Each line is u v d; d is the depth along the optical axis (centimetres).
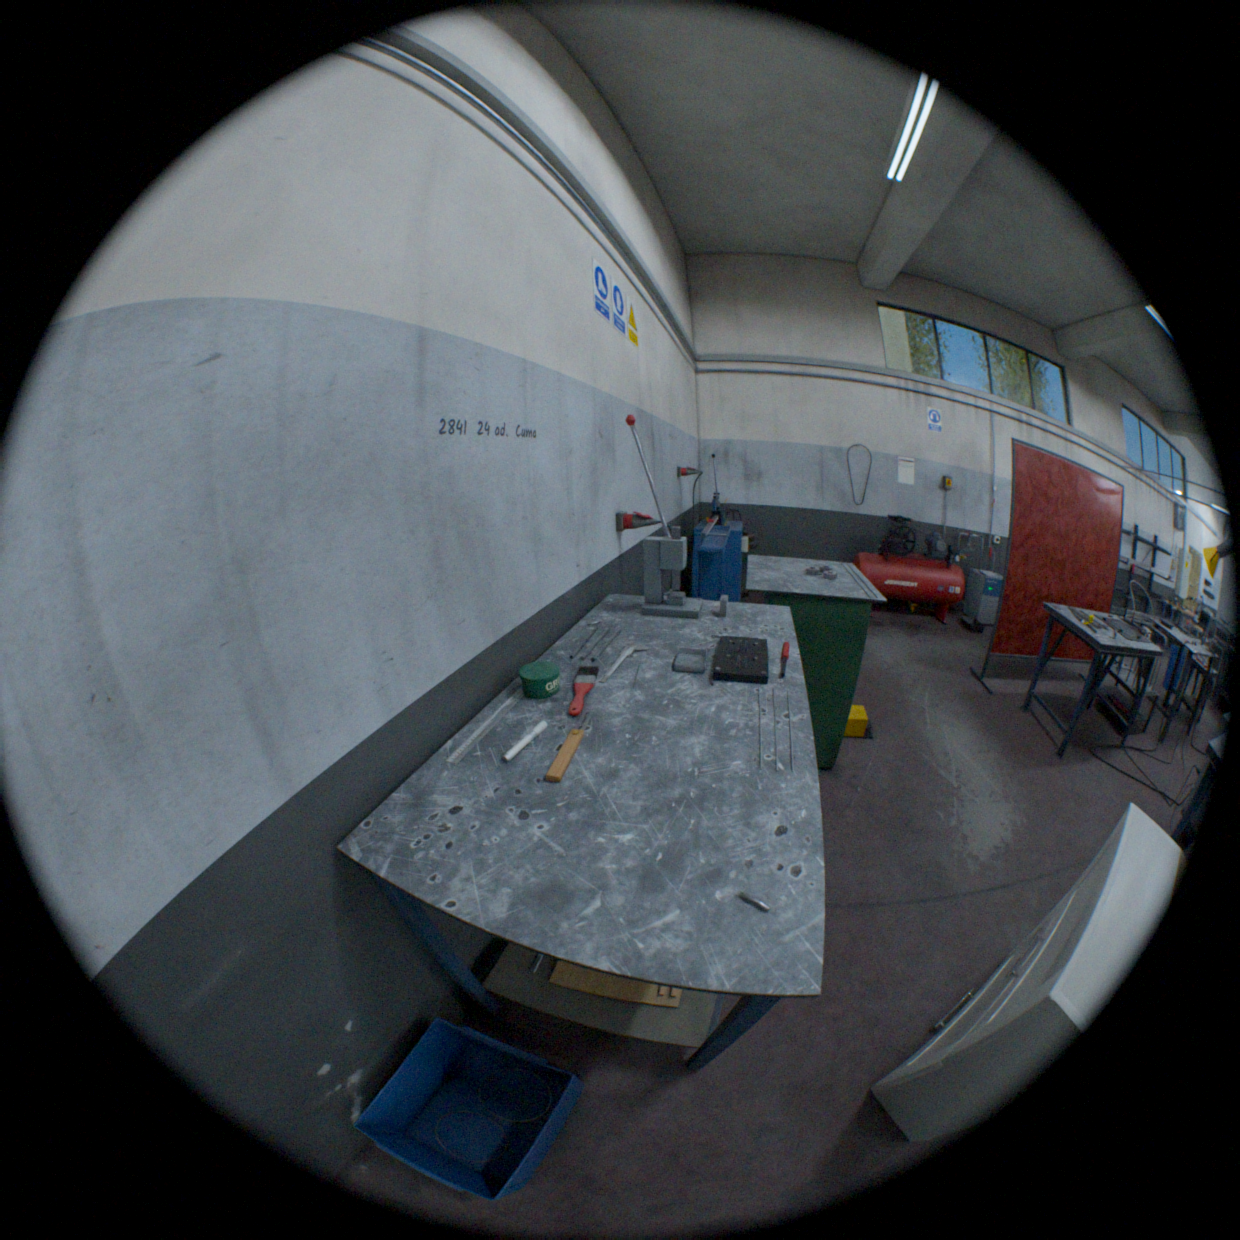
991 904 79.6
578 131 86.9
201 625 33.0
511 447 98.0
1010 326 220.3
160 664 26.9
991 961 56.5
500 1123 41.9
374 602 63.2
